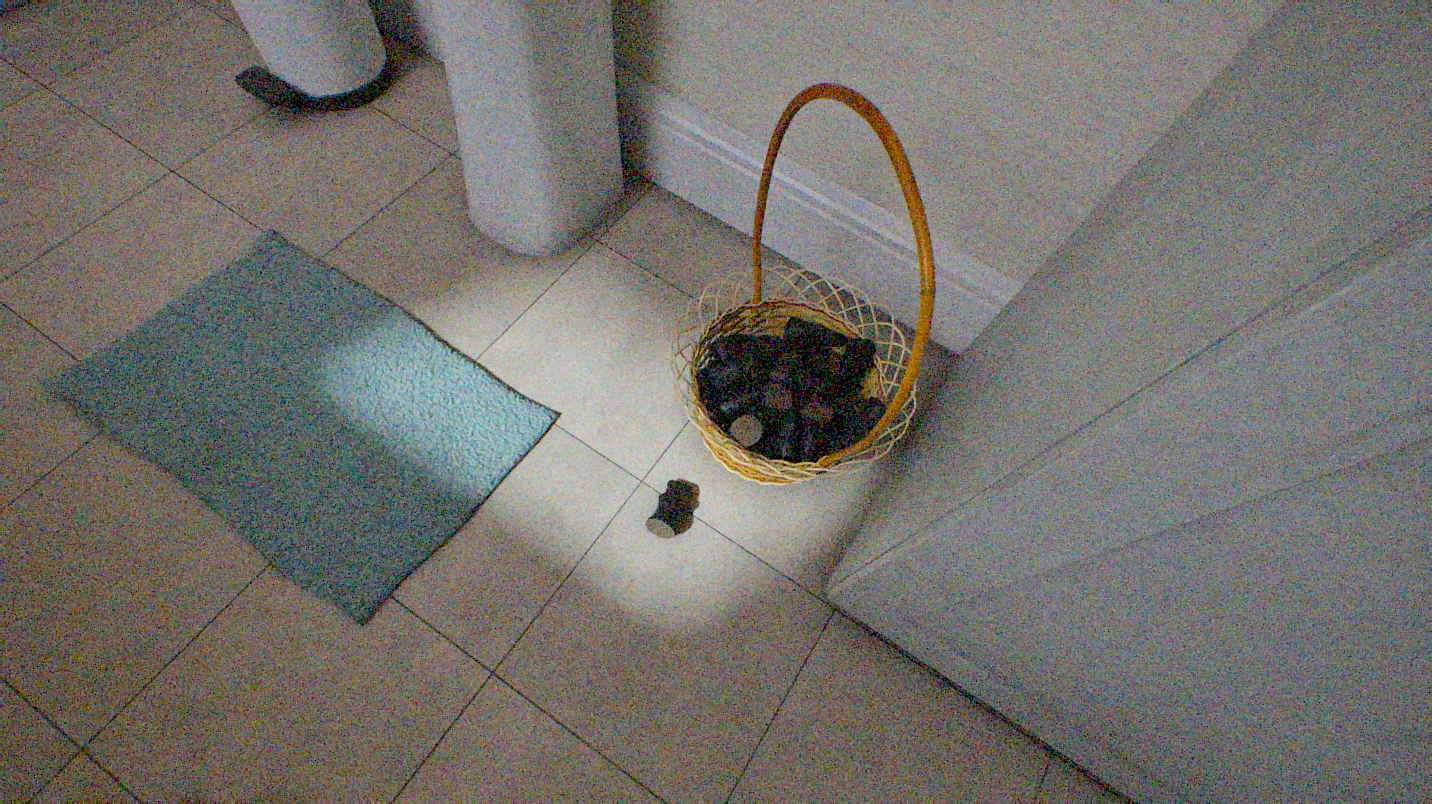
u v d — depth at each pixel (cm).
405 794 61.4
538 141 74.5
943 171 71.1
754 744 66.1
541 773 63.2
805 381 70.9
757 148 82.3
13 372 75.4
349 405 76.8
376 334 81.3
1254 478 26.1
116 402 74.4
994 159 66.8
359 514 71.6
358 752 62.5
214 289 81.8
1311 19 37.1
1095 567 38.2
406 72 102.1
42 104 92.6
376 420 76.4
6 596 65.4
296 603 67.7
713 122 83.2
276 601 67.6
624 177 97.1
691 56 78.1
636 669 68.0
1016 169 66.3
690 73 80.1
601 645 68.7
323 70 91.5
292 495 71.7
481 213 87.5
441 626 68.0
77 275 81.5
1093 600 41.0
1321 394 21.9
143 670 63.8
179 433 73.6
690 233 93.7
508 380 80.9
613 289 88.3
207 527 70.1
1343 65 28.9
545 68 67.7
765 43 71.4
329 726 63.2
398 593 69.0
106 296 80.7
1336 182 23.2
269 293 82.3
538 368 82.1
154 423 73.8
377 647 66.6
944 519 44.4
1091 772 63.7
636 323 86.3
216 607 66.8
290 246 85.6
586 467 77.0
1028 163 65.2
